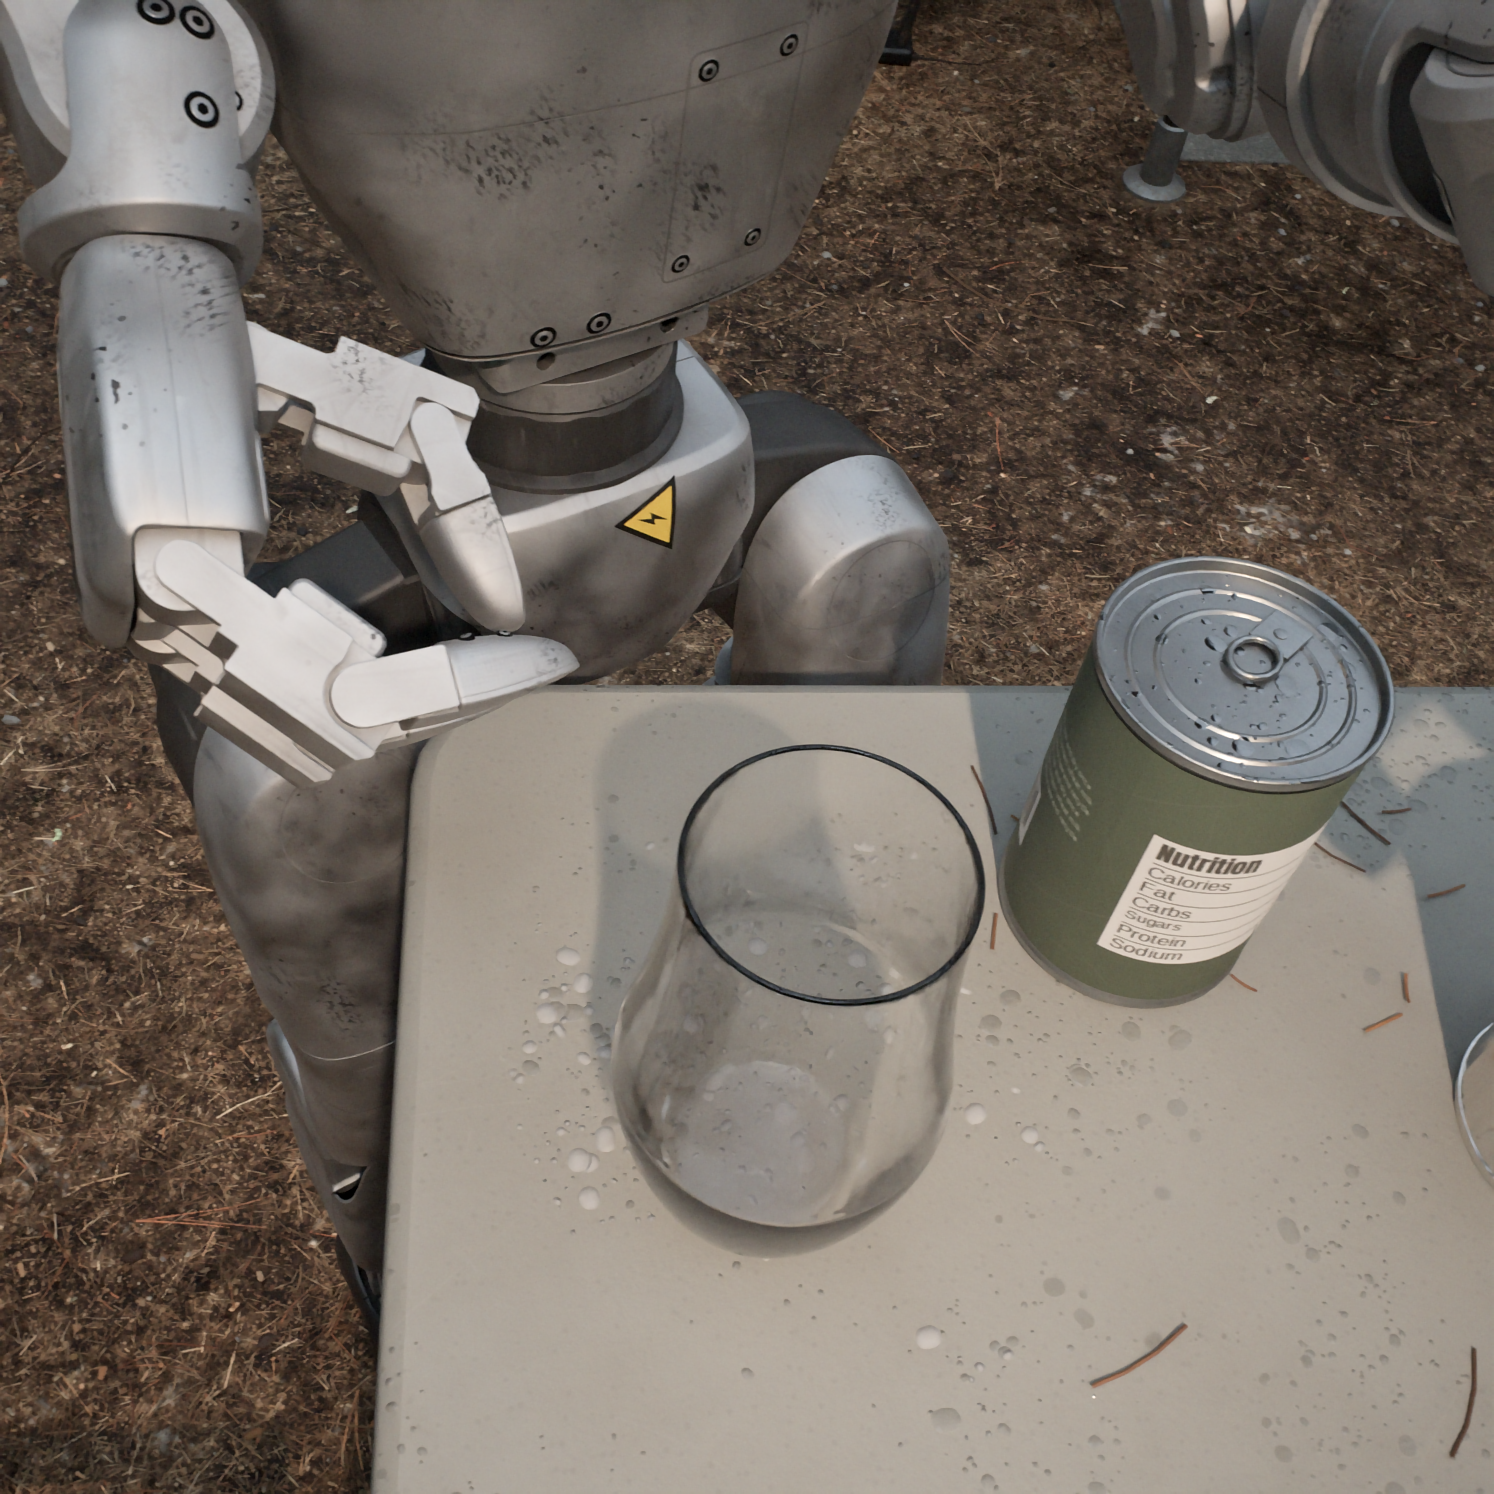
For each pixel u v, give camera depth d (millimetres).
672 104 424
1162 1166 445
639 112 420
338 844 574
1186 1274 426
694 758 518
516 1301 407
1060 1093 456
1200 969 460
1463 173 274
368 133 398
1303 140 343
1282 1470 398
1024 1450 395
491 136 406
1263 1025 475
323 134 401
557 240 443
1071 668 1555
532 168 419
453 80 389
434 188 414
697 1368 401
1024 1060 461
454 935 470
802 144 468
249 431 342
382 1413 390
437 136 401
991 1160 441
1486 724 556
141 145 348
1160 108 412
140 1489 1045
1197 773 391
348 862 580
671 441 567
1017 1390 404
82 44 348
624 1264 415
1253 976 485
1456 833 525
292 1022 632
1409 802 531
